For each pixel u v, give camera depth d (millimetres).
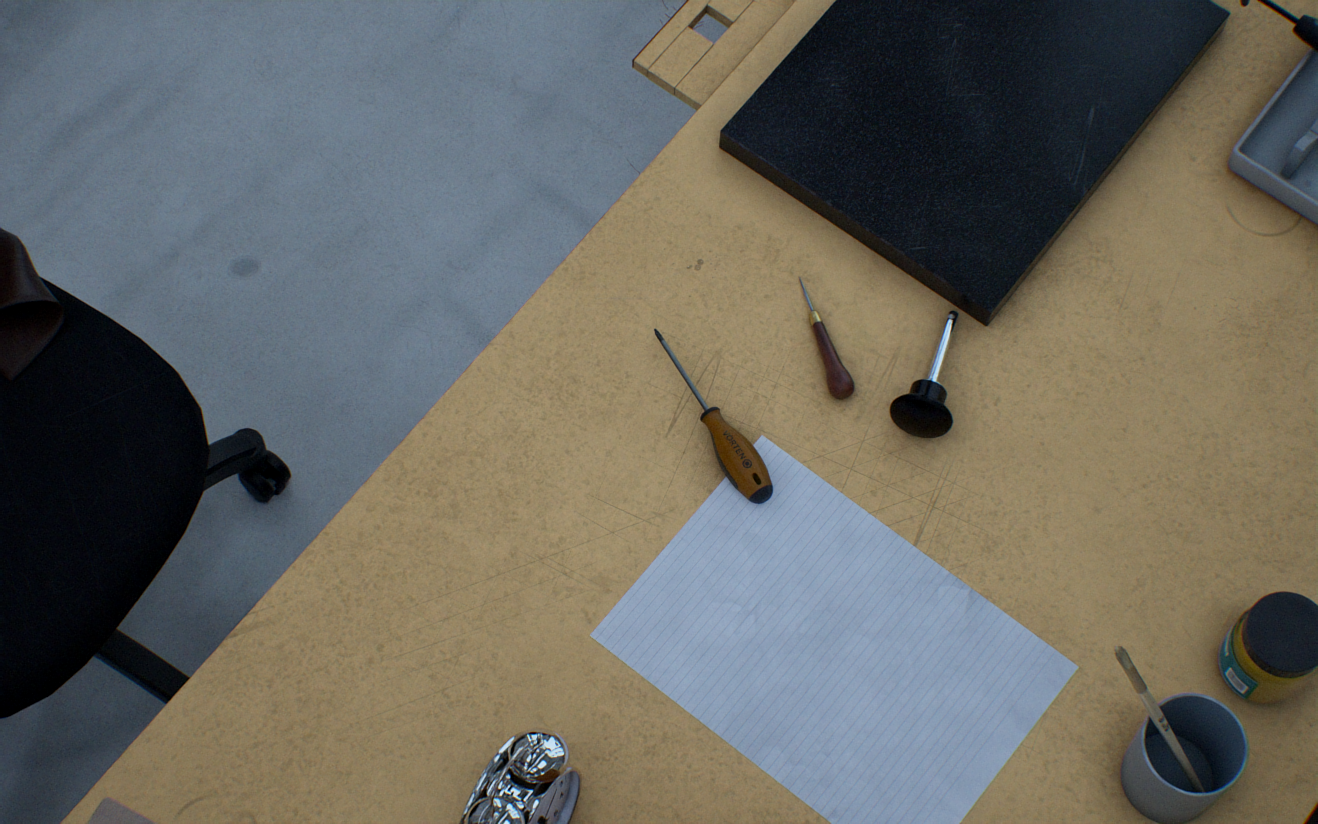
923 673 1973
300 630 1980
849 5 2210
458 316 2950
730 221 2147
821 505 2034
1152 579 2011
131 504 2311
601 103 3081
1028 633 1989
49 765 2705
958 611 1996
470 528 2020
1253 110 2205
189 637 2771
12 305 2348
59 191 3013
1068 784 1937
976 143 2151
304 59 3101
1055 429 2067
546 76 3096
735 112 2195
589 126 3066
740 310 2110
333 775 1929
